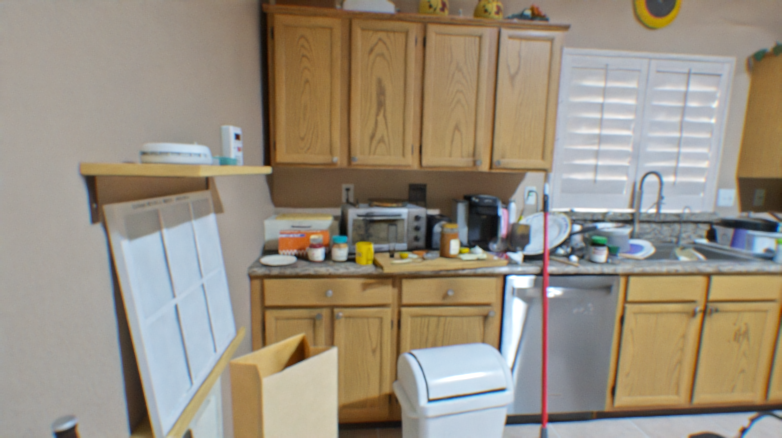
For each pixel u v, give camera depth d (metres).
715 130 2.453
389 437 1.927
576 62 2.301
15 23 0.515
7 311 0.507
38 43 0.554
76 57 0.631
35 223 0.551
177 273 0.931
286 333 1.775
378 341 1.826
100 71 0.691
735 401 2.095
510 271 1.812
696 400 2.043
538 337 1.892
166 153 0.714
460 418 1.392
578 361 1.934
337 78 1.906
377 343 1.827
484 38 1.945
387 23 1.889
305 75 1.898
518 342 1.885
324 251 1.924
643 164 2.441
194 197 1.063
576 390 1.959
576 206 2.441
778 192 2.605
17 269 0.521
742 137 2.512
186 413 0.843
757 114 2.420
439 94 1.975
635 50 2.360
